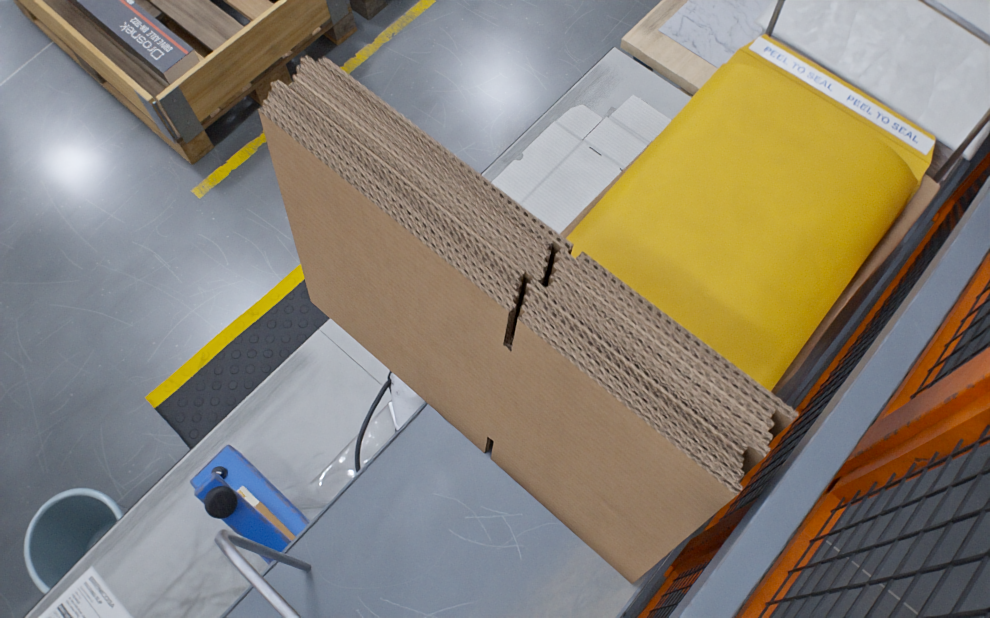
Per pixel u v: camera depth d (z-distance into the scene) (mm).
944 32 851
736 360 654
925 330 530
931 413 792
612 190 726
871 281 854
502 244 548
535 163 1648
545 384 565
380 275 649
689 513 542
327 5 2736
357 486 769
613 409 516
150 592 1315
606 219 703
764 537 477
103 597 1310
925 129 799
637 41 1779
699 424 497
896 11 862
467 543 747
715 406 501
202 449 1412
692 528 555
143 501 1375
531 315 526
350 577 735
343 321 812
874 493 892
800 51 838
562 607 724
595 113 1697
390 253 602
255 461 1403
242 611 724
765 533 478
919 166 747
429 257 557
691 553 1915
